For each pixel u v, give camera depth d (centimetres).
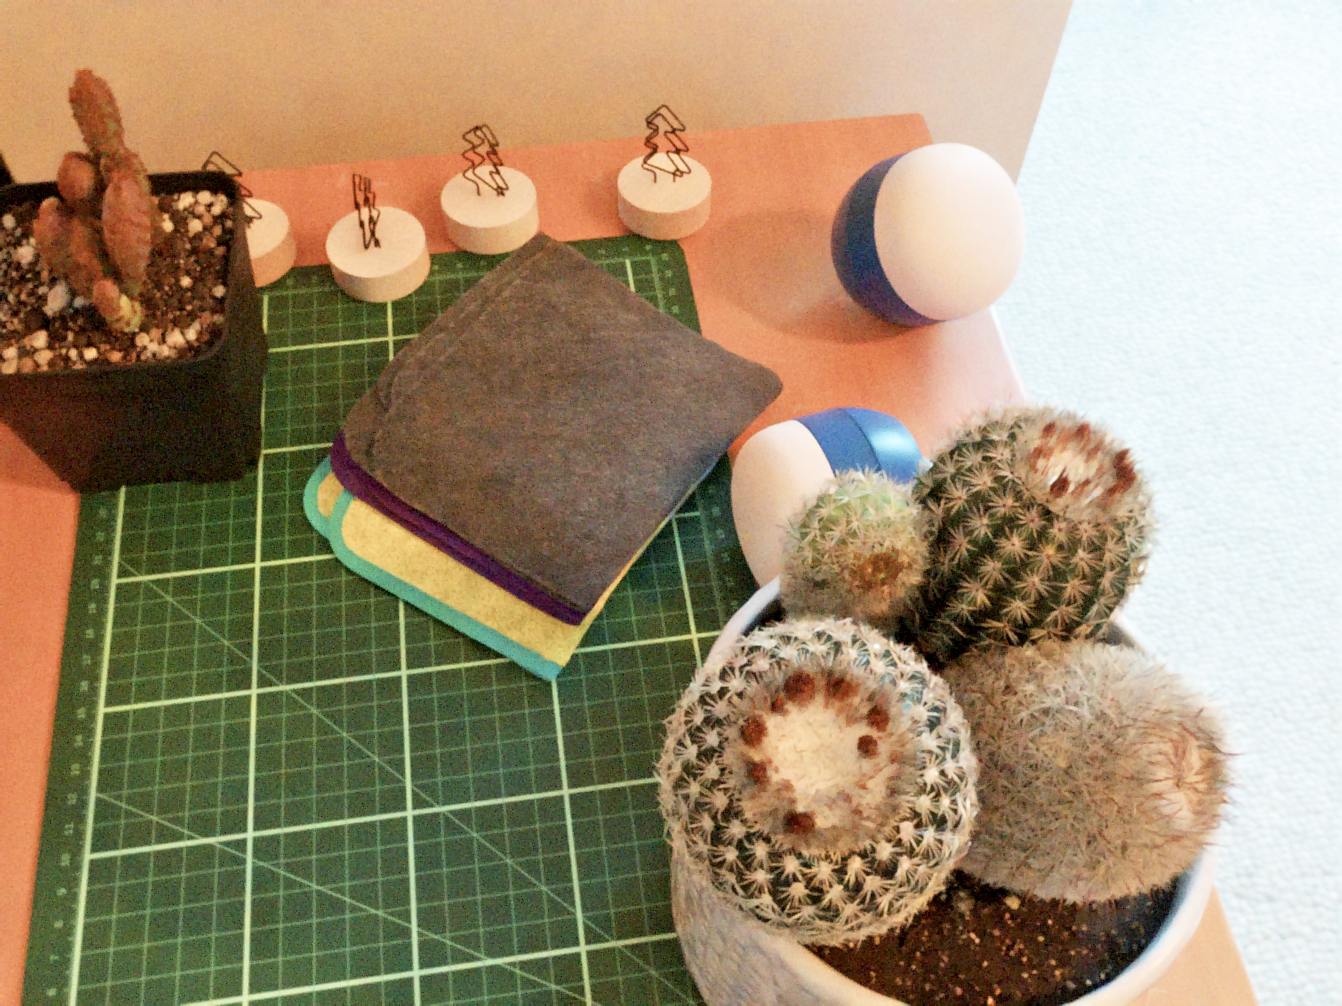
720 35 60.4
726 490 48.5
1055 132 141.3
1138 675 26.8
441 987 38.5
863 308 51.8
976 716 27.9
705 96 63.2
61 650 44.6
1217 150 140.2
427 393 47.3
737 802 24.6
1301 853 97.4
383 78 59.5
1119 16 152.8
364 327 52.5
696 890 32.1
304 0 55.7
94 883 40.0
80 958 38.7
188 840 40.8
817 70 62.9
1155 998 38.9
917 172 47.8
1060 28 63.0
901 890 24.4
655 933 39.5
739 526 44.3
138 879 40.1
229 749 42.5
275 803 41.5
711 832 25.0
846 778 24.5
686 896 34.1
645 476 45.5
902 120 60.4
